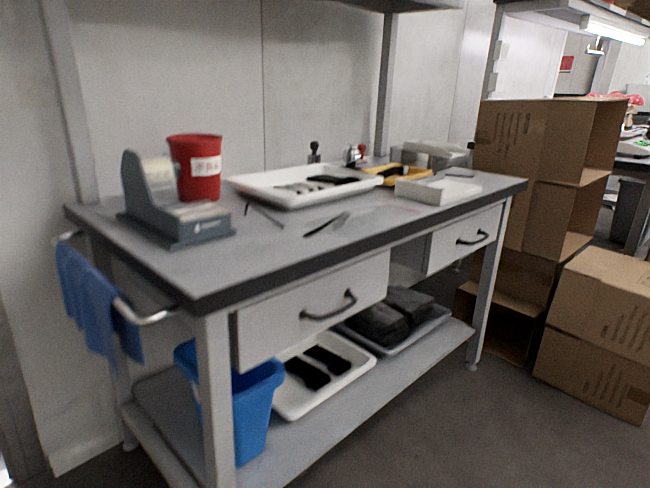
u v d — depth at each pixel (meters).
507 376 1.614
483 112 1.572
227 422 0.748
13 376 1.055
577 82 4.240
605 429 1.389
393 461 1.240
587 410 1.465
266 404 0.956
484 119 1.575
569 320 1.469
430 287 2.281
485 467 1.234
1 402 1.056
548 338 1.536
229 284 0.630
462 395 1.508
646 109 4.252
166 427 1.093
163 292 0.663
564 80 4.314
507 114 1.512
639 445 1.336
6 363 1.036
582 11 1.927
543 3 1.874
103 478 1.167
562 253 1.587
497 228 1.395
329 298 0.859
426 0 1.255
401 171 1.343
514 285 1.720
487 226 1.331
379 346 1.361
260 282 0.667
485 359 1.707
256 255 0.734
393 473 1.204
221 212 0.786
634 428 1.399
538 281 1.648
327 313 0.868
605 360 1.422
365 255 0.906
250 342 0.735
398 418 1.396
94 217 0.896
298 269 0.721
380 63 1.597
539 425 1.392
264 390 0.901
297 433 1.086
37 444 1.145
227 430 0.753
